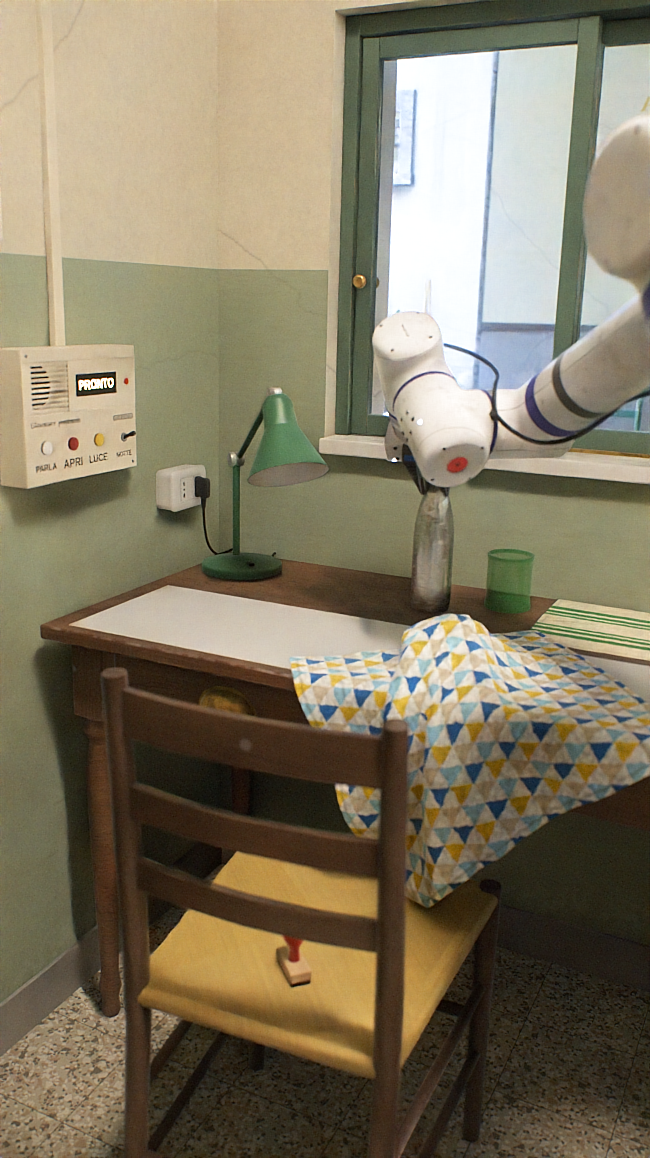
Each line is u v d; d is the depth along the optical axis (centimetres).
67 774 183.5
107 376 169.3
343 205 193.4
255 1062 174.2
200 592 184.8
